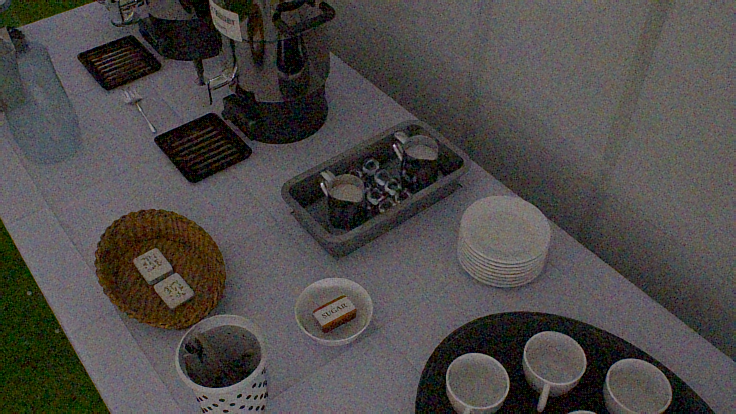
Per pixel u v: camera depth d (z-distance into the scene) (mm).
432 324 1115
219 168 1345
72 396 1873
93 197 1312
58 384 1898
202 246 1196
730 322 1206
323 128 1447
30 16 3174
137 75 1553
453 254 1214
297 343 1092
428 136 1344
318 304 1125
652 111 1135
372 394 1032
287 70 1281
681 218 1192
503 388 988
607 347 1077
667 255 1255
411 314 1129
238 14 1203
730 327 1211
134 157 1388
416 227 1258
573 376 1021
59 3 3250
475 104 1503
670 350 1081
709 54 1013
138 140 1423
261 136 1405
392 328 1110
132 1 1522
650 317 1123
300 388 1039
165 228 1225
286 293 1158
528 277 1149
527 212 1182
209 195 1315
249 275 1184
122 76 1555
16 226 1263
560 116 1318
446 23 1454
